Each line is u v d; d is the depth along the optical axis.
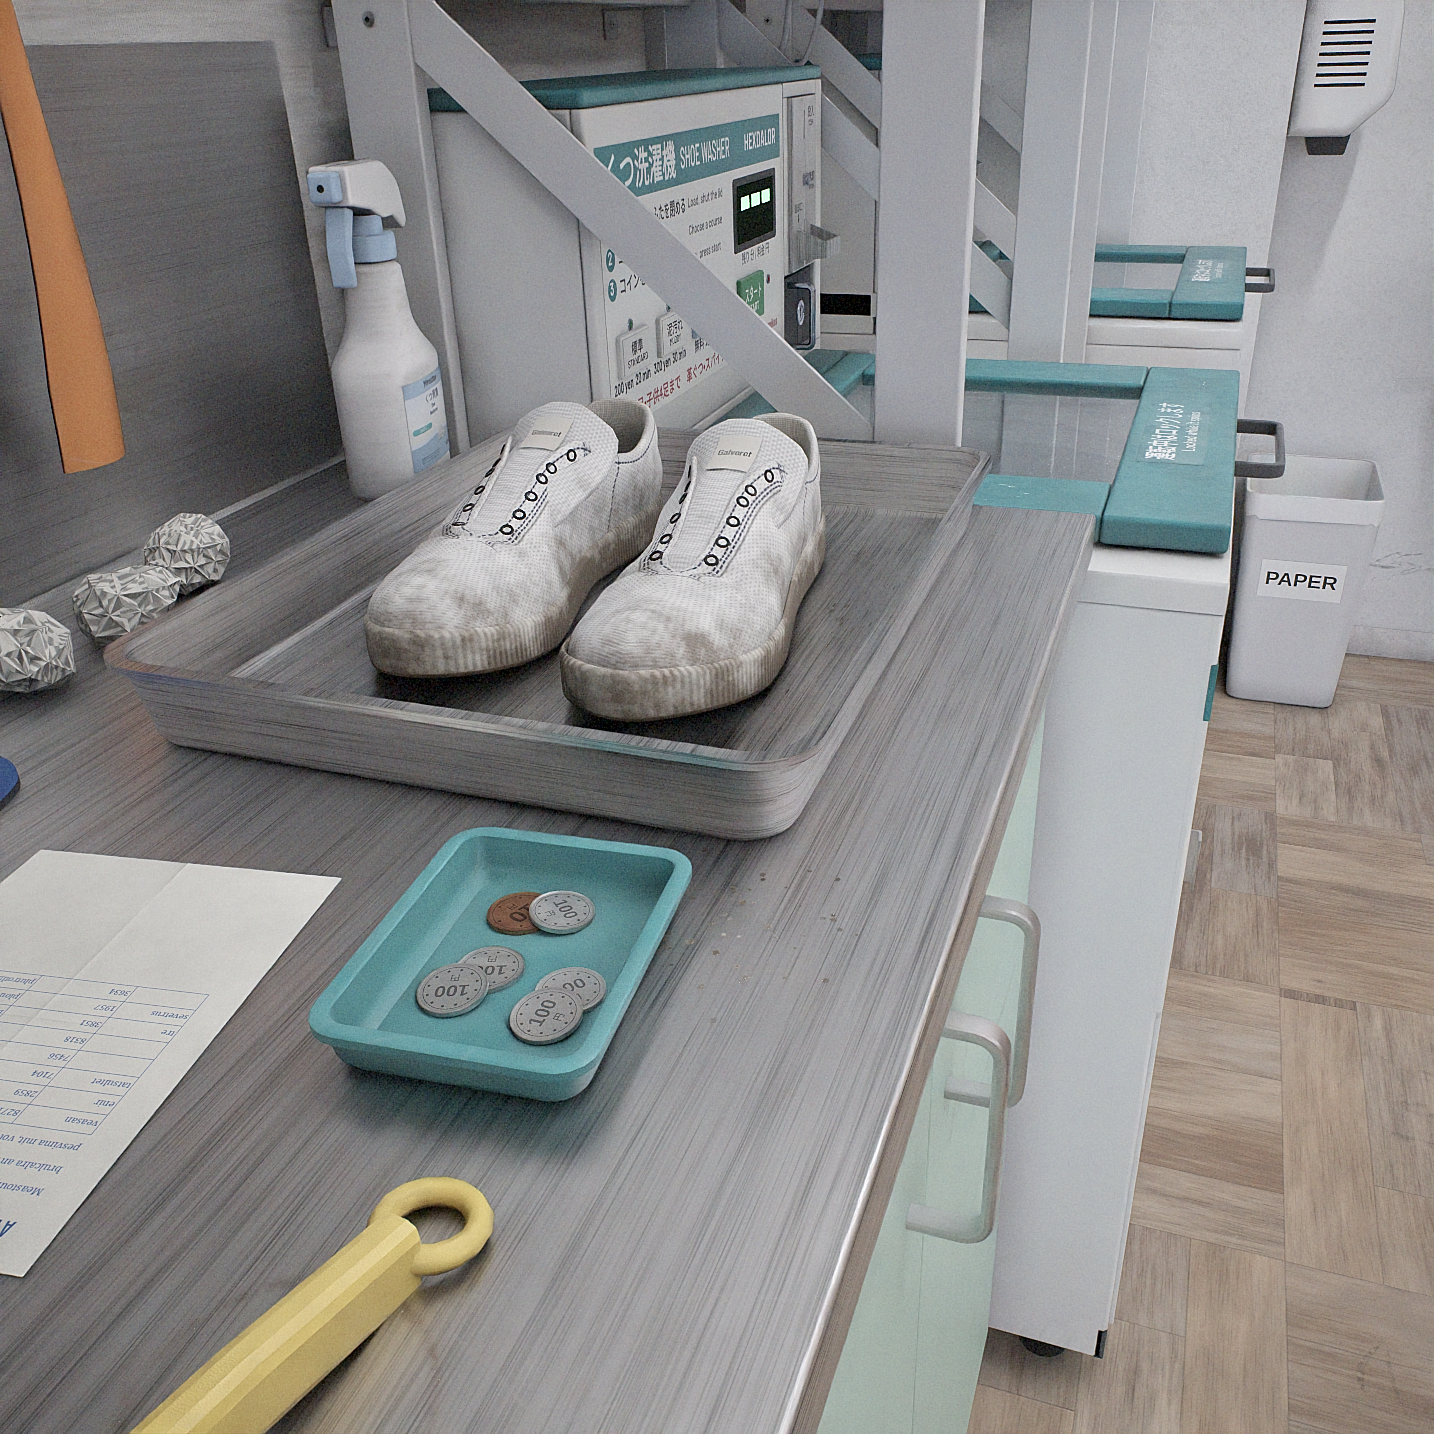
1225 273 1.745
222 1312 0.318
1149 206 2.064
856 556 0.759
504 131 0.860
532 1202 0.346
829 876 0.476
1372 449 2.430
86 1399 0.299
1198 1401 1.201
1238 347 1.546
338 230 0.804
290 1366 0.284
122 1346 0.311
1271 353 2.417
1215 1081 1.563
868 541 0.780
